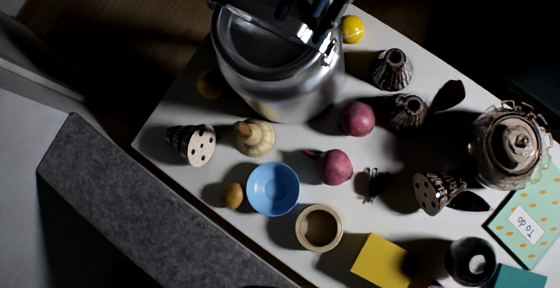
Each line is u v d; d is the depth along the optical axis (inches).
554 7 51.70
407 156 37.59
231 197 37.69
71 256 56.75
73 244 55.50
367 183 37.80
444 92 37.83
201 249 36.78
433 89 38.02
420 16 68.61
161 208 37.81
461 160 36.81
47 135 39.44
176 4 75.43
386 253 34.67
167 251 37.20
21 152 37.30
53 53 67.40
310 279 37.38
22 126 35.66
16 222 41.89
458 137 37.11
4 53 39.69
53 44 78.59
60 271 56.15
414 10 68.89
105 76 75.64
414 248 36.41
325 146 38.80
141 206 38.11
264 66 29.47
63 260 55.32
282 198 38.57
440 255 35.97
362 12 39.97
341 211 37.81
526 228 34.64
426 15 68.48
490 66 56.51
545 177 34.95
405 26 68.76
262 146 38.81
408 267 34.23
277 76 28.37
